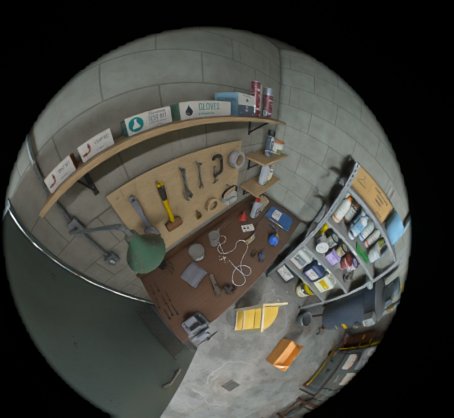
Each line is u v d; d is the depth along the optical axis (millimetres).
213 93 380
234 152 708
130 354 392
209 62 201
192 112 301
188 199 731
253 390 730
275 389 640
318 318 1237
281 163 1083
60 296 245
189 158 593
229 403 601
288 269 1438
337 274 743
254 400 570
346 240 551
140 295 1182
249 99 344
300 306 1435
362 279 623
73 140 179
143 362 406
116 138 313
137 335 623
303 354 939
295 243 1412
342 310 677
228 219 1275
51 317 117
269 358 1011
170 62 149
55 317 140
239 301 1617
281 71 277
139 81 176
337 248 844
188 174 662
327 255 826
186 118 310
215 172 735
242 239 1140
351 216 569
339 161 539
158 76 196
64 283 324
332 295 1161
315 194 945
